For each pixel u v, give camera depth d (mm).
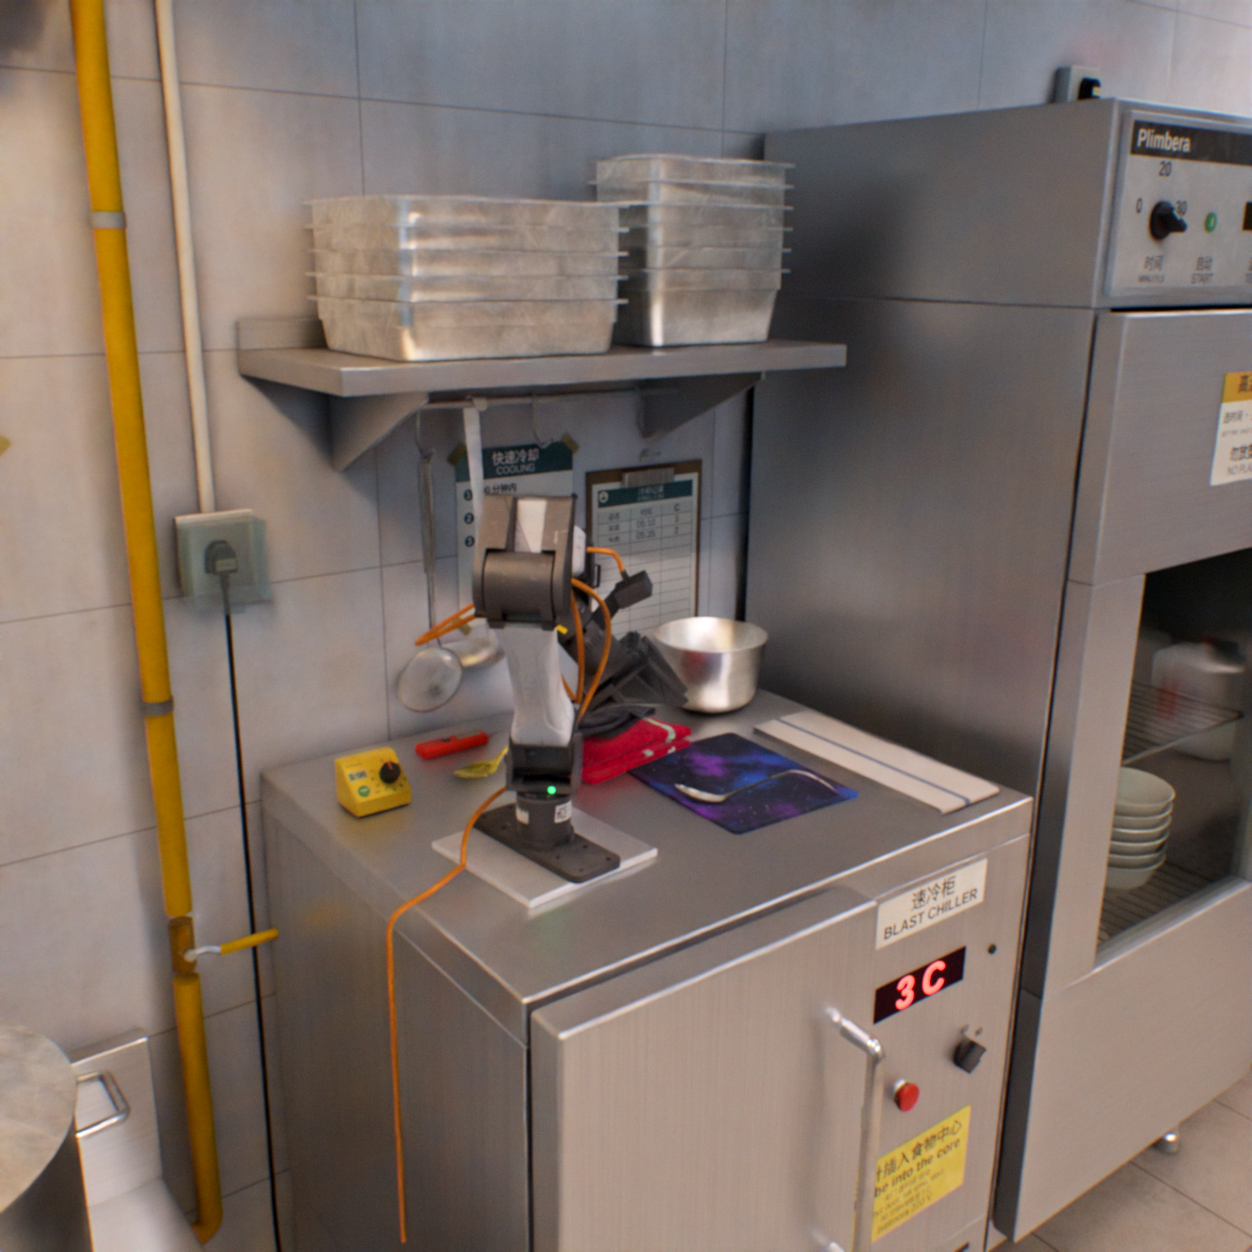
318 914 1565
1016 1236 1863
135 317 1450
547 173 1732
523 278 1405
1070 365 1549
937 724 1817
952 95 2175
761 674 2112
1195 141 1538
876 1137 1360
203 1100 1671
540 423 1821
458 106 1630
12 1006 1553
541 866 1390
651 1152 1224
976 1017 1647
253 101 1474
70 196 1380
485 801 1451
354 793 1523
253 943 1623
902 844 1474
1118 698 1676
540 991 1172
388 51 1557
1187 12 2526
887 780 1628
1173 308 2111
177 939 1598
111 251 1358
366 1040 1501
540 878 1364
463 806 1562
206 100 1442
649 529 1987
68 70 1350
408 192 1616
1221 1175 2294
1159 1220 2184
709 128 1880
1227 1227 2170
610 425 1898
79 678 1508
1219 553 1750
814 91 1986
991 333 1634
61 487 1445
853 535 1890
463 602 1811
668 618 2055
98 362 1438
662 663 1549
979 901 1585
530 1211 1227
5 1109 1141
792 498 1983
